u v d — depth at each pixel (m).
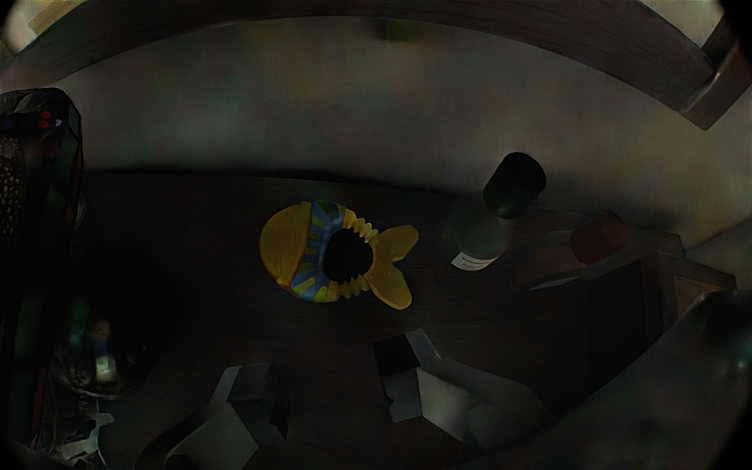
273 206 0.242
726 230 0.209
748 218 0.161
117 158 0.259
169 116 0.197
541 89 0.142
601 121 0.149
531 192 0.118
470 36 0.122
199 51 0.139
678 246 0.227
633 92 0.117
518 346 0.192
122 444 0.142
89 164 0.273
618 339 0.157
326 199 0.245
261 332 0.197
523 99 0.153
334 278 0.216
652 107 0.119
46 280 0.050
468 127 0.188
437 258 0.223
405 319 0.203
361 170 0.257
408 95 0.169
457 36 0.124
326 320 0.202
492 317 0.202
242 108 0.191
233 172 0.279
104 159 0.261
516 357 0.188
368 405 0.176
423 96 0.168
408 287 0.213
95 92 0.157
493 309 0.205
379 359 0.062
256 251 0.224
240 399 0.053
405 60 0.144
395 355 0.062
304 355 0.190
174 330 0.193
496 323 0.200
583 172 0.204
